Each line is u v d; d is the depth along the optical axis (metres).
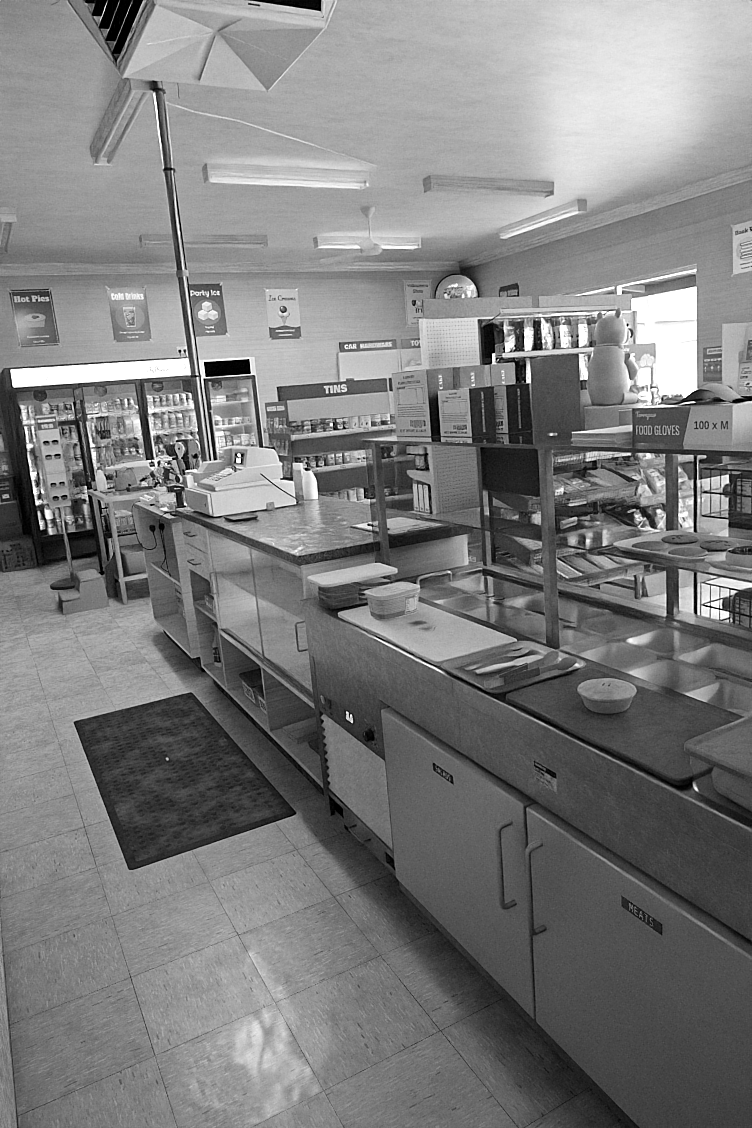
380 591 2.199
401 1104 1.625
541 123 5.078
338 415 7.153
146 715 3.831
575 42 3.872
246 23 2.695
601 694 1.450
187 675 4.382
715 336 7.283
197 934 2.213
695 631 1.949
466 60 3.983
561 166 6.168
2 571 7.894
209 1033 1.855
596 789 1.376
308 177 5.648
